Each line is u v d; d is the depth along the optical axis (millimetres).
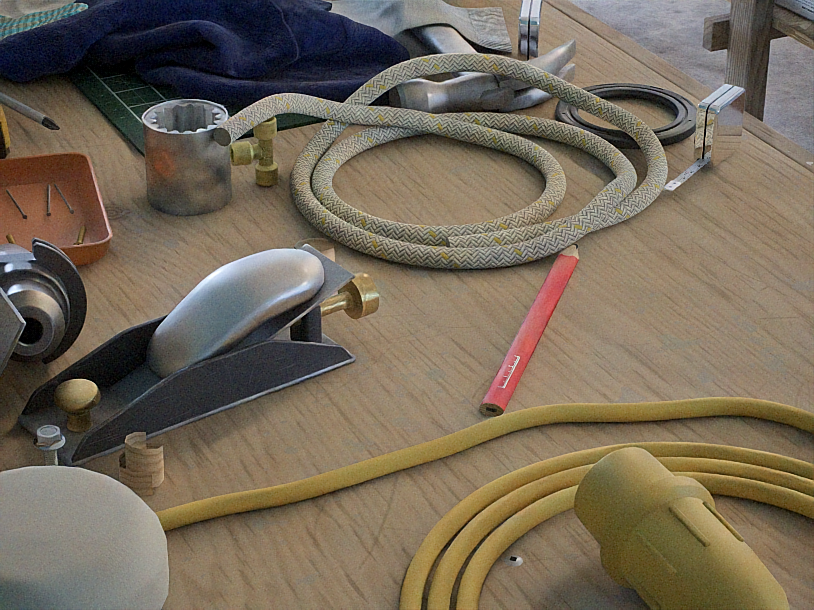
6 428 950
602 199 1111
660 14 3772
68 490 667
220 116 1141
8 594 623
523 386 983
